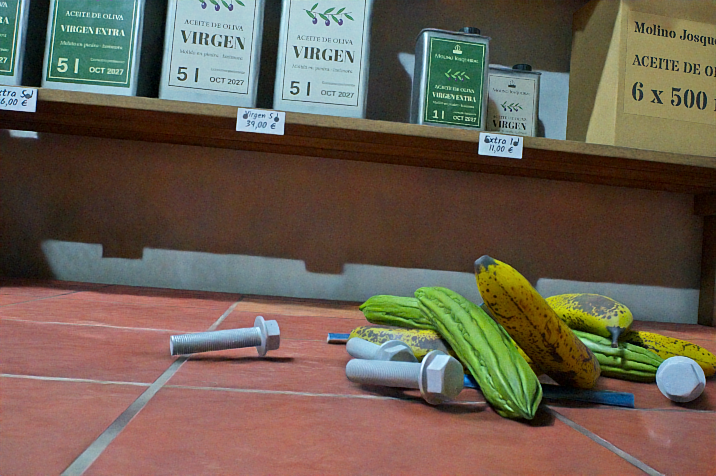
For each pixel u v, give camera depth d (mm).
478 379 402
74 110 948
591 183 1297
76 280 1195
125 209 1208
